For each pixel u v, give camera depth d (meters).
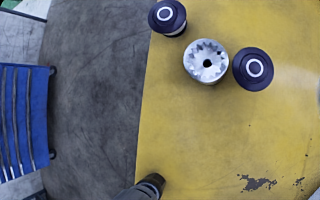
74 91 1.412
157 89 0.190
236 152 0.170
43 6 1.570
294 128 0.149
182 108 0.184
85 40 1.344
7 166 0.878
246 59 0.123
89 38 1.329
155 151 0.196
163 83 0.188
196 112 0.180
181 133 0.186
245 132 0.166
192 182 0.187
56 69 1.458
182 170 0.189
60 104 1.487
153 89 0.191
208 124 0.177
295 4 0.133
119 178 1.340
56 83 1.490
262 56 0.119
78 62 1.379
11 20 1.035
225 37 0.165
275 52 0.150
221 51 0.128
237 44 0.162
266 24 0.149
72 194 1.577
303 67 0.141
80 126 1.419
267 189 0.161
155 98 0.191
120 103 1.274
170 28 0.140
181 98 0.183
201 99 0.177
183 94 0.182
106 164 1.366
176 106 0.185
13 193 1.243
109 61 1.279
